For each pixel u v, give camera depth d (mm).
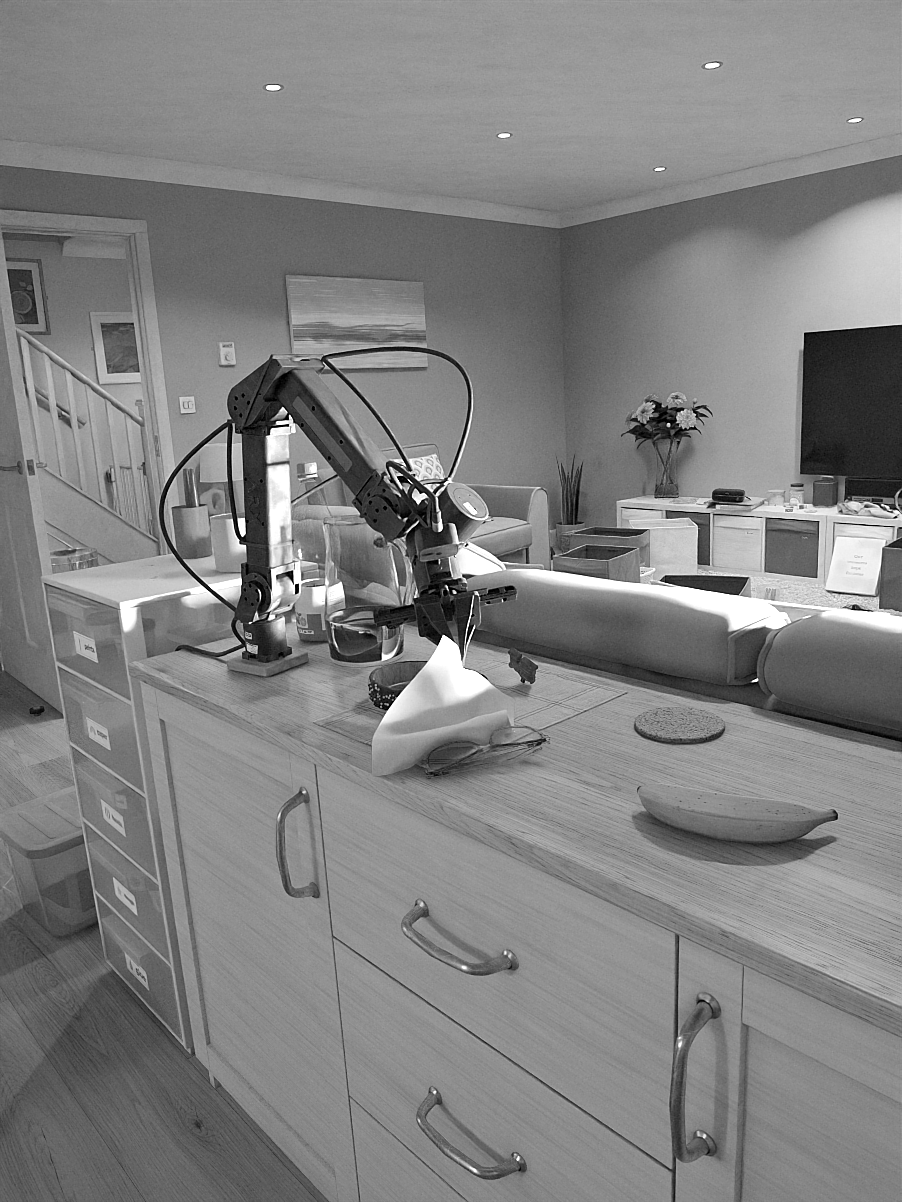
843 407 5103
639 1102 742
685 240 5709
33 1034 1727
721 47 3277
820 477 5356
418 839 908
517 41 3130
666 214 5772
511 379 6296
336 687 1211
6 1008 1808
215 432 1223
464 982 897
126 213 4348
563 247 6433
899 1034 542
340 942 1076
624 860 730
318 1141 1256
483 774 910
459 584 1047
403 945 969
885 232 4811
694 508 5578
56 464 6494
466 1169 883
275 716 1112
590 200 5936
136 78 3261
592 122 4160
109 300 6594
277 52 3105
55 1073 1620
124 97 3453
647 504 5835
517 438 6414
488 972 817
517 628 1349
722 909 654
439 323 5786
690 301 5768
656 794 782
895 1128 578
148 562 1810
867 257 4907
